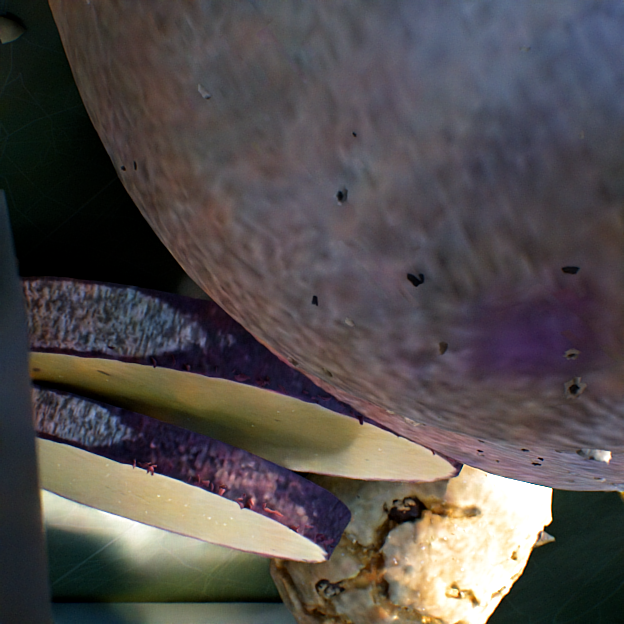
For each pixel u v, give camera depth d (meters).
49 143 0.164
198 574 0.283
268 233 0.087
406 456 0.179
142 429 0.174
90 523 0.249
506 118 0.076
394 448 0.176
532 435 0.090
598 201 0.076
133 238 0.184
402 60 0.077
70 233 0.179
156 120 0.090
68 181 0.171
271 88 0.082
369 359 0.088
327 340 0.089
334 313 0.087
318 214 0.084
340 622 0.249
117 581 0.273
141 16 0.087
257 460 0.176
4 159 0.164
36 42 0.150
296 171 0.083
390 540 0.237
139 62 0.089
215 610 0.289
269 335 0.094
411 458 0.180
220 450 0.175
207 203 0.090
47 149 0.165
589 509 0.321
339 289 0.086
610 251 0.077
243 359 0.157
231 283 0.093
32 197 0.171
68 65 0.155
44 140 0.163
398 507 0.238
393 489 0.239
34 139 0.163
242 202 0.087
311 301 0.088
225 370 0.157
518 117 0.075
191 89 0.086
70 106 0.160
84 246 0.182
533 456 0.120
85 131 0.164
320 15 0.078
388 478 0.197
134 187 0.097
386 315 0.085
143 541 0.262
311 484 0.181
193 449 0.174
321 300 0.087
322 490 0.182
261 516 0.180
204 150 0.087
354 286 0.085
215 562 0.280
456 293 0.082
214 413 0.177
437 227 0.080
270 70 0.082
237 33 0.082
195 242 0.093
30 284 0.164
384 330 0.086
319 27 0.079
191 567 0.279
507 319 0.081
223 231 0.090
